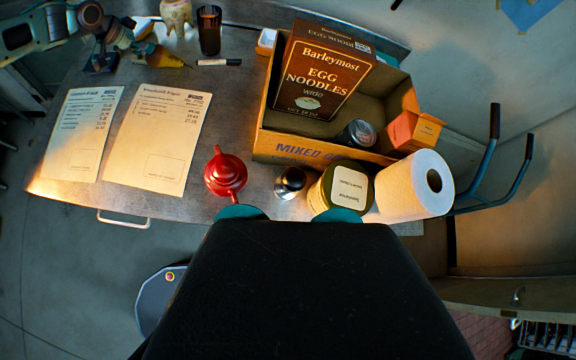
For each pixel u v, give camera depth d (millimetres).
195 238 1230
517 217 1046
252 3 549
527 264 884
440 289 1081
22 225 857
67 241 976
